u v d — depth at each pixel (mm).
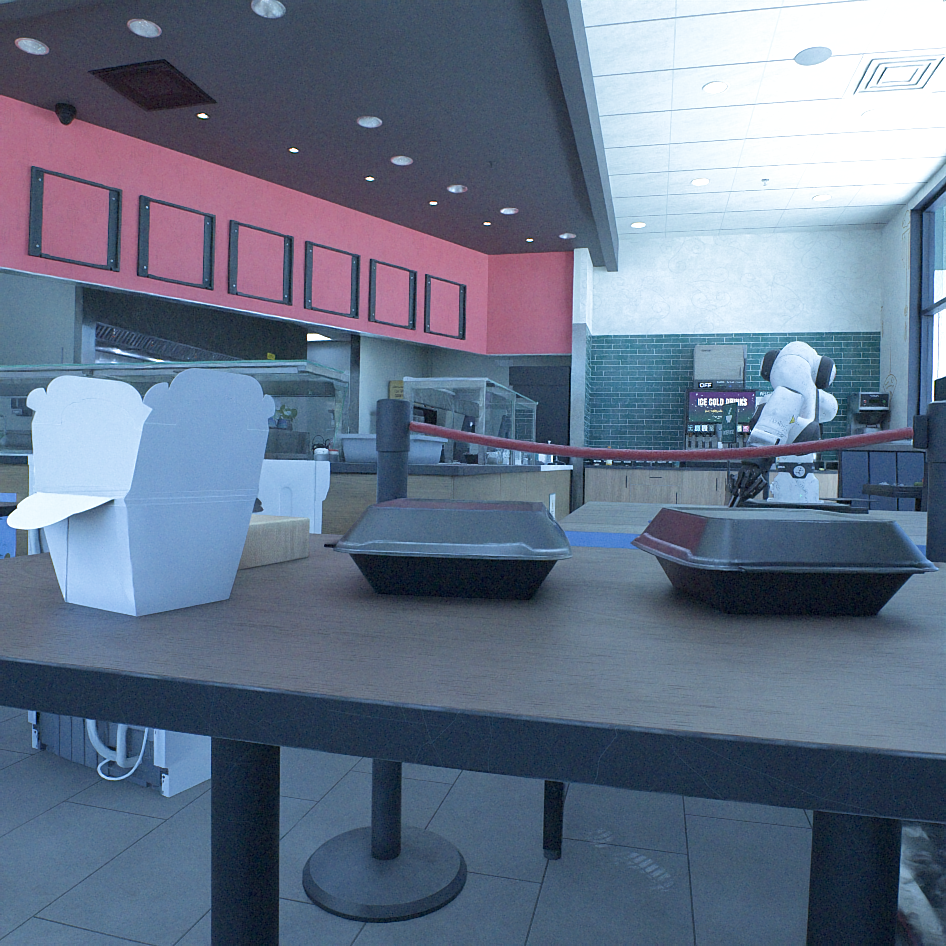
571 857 1629
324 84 4666
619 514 2147
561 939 1339
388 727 378
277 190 6430
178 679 409
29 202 4965
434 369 11314
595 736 353
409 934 1345
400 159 5925
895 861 640
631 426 8849
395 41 4161
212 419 579
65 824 1705
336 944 1310
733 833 1744
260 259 6325
